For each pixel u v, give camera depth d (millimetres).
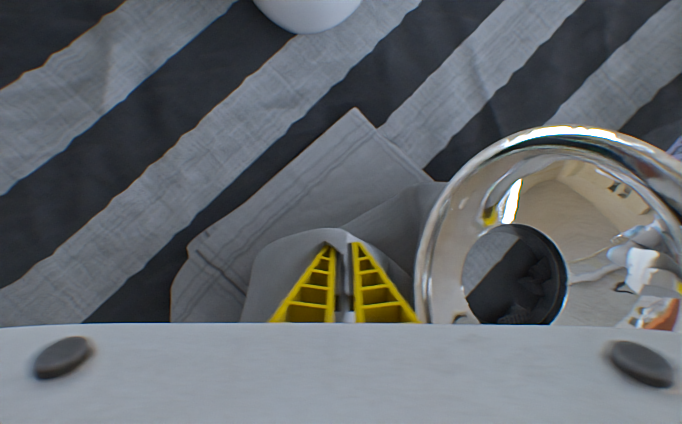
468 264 241
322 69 237
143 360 56
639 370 52
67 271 213
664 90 263
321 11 192
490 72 250
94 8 223
